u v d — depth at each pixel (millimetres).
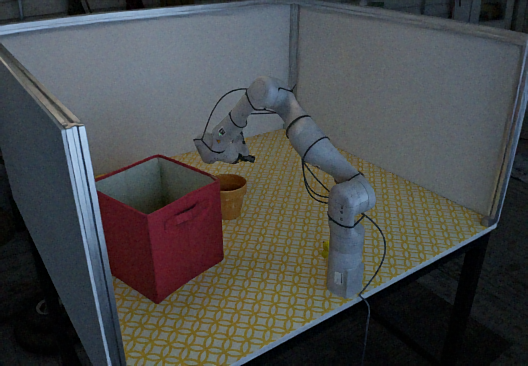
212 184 1343
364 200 1221
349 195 1202
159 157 1519
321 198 1848
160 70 2020
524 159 4340
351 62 2074
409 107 1879
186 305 1317
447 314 2581
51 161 855
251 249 1548
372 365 2279
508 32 1447
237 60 2215
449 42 1663
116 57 1896
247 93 1443
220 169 2082
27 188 1320
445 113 1751
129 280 1369
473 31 1546
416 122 1870
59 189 861
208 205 1357
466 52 1619
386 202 1819
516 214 3503
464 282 1801
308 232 1636
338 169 1297
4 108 1311
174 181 1517
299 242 1582
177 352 1169
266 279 1413
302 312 1290
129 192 1472
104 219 1331
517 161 4306
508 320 2532
